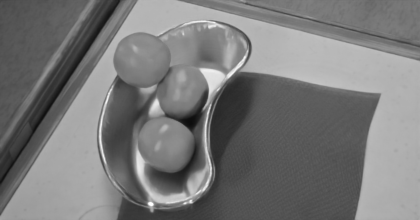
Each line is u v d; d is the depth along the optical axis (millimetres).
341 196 1008
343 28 1168
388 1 2202
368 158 1038
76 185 1037
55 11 2241
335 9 2196
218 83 1111
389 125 1064
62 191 1033
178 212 1008
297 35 1155
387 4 2196
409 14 2173
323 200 1007
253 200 1012
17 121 1054
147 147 999
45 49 2168
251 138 1062
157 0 1204
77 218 1011
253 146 1055
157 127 1001
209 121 1013
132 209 1012
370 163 1034
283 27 1164
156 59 1025
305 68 1122
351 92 1093
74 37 1128
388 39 1152
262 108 1087
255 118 1079
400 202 1001
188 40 1112
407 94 1090
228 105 1093
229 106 1092
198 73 1058
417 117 1069
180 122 1078
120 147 1037
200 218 1002
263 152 1050
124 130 1054
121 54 1025
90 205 1020
